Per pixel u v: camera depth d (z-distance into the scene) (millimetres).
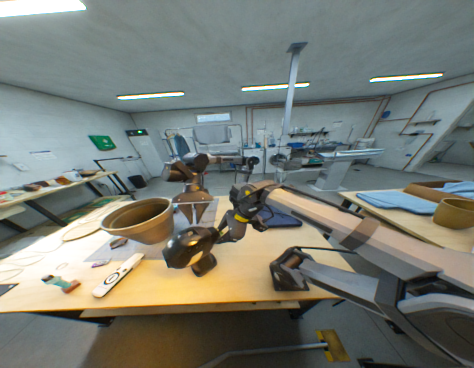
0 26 832
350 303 819
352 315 765
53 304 355
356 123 3639
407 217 647
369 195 831
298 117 3510
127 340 725
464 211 496
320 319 757
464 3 883
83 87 1760
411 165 3003
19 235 1473
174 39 1032
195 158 359
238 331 731
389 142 3379
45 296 376
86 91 1893
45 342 738
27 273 450
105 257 493
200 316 804
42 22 824
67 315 624
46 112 1843
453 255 111
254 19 901
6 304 362
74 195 2060
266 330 728
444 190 778
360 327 717
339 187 2470
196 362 639
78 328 786
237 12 842
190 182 378
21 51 1052
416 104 2821
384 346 650
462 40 1281
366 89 2681
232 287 368
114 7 762
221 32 993
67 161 2018
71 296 371
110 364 649
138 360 656
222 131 1781
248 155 3367
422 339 114
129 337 736
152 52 1164
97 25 869
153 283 391
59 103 1995
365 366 594
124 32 937
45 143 1801
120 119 3071
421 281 115
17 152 1561
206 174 4012
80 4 703
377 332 695
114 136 2868
